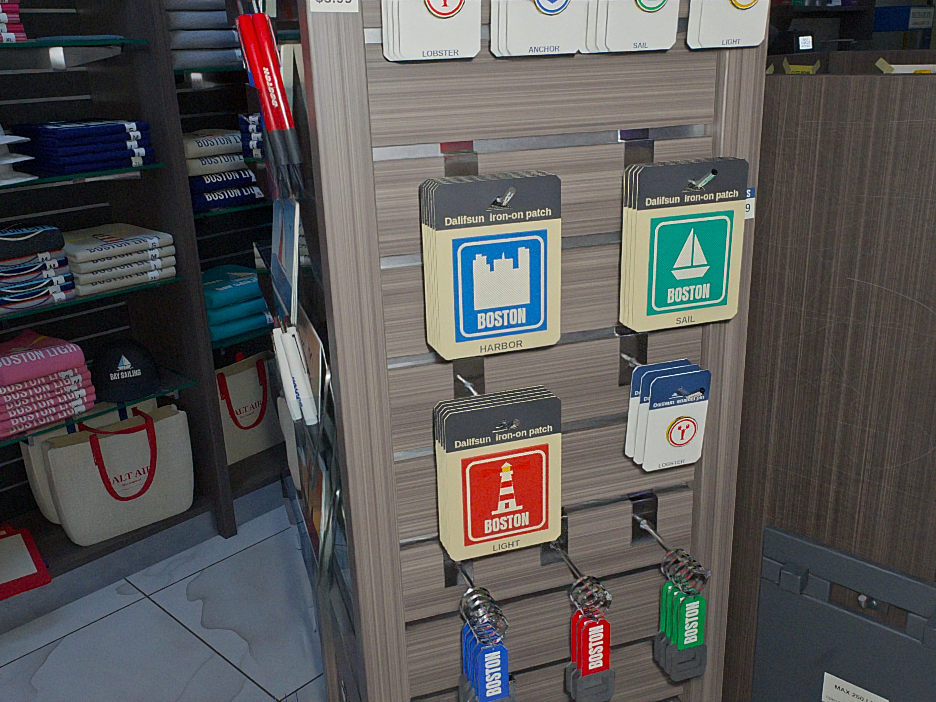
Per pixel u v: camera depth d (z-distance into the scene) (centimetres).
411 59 53.8
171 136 228.6
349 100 57.2
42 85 241.4
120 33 231.2
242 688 204.6
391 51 54.6
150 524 253.1
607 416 74.1
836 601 99.8
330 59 56.1
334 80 56.6
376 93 58.8
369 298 61.7
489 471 61.1
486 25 61.1
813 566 97.6
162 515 254.9
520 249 56.8
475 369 67.1
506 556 73.5
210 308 255.6
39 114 242.3
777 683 105.2
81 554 239.2
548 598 76.3
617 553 77.2
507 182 55.4
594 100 63.9
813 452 97.0
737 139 67.3
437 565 71.6
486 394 62.1
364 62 56.8
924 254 83.8
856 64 165.8
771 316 96.2
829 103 86.2
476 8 52.4
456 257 55.6
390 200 61.3
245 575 248.3
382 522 67.4
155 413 256.8
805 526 100.1
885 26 600.2
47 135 215.5
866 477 93.5
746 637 109.8
